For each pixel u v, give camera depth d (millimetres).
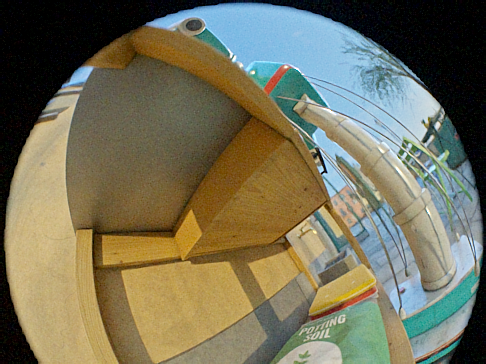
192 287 370
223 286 443
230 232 373
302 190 353
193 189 300
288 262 854
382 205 1572
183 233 346
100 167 132
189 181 274
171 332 259
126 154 149
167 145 180
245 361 290
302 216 576
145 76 63
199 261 439
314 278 924
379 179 277
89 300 140
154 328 239
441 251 122
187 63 54
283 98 342
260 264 648
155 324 246
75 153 79
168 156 199
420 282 228
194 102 136
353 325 176
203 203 287
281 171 241
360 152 296
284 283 687
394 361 86
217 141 221
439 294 106
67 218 181
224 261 512
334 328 210
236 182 228
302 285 739
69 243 172
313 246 1547
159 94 100
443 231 118
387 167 235
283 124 139
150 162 188
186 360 216
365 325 158
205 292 388
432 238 151
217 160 256
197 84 111
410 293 246
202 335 302
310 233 1850
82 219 169
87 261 169
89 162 110
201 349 252
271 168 222
